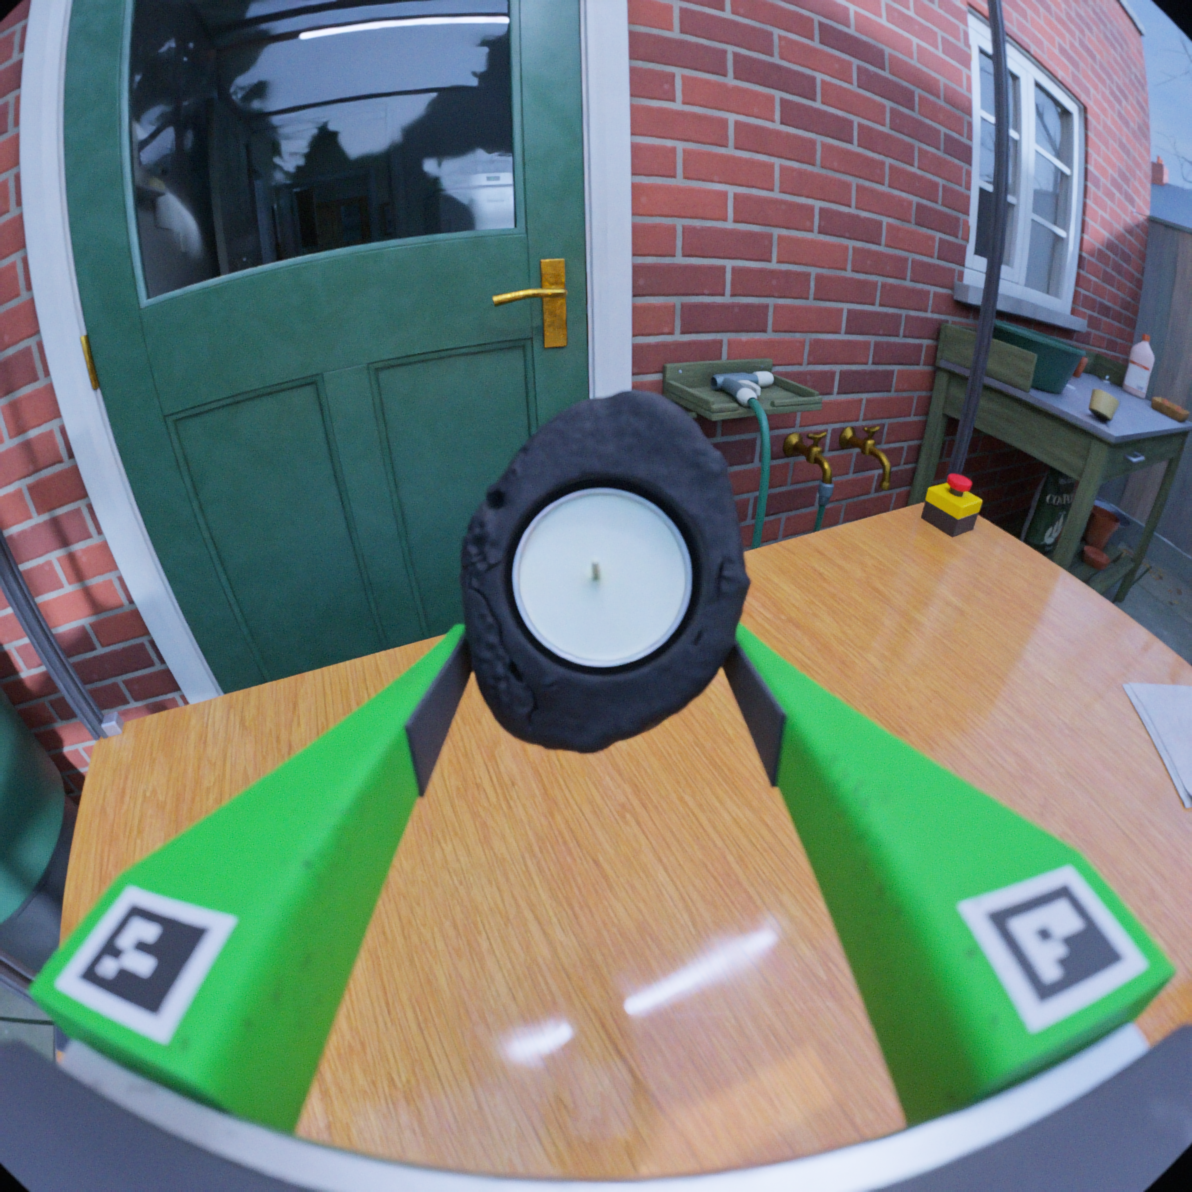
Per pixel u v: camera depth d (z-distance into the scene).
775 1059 0.244
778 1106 0.219
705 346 1.018
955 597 0.613
